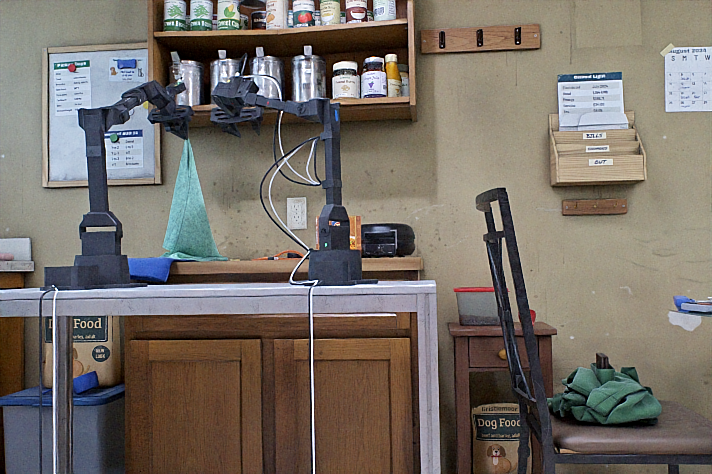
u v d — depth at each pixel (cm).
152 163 260.0
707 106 242.2
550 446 158.3
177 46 245.3
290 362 204.3
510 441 229.4
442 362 247.9
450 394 247.2
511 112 248.8
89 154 176.6
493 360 217.4
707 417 238.5
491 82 249.9
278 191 256.0
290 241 254.9
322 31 230.3
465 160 249.8
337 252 167.2
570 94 246.5
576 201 243.7
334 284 153.3
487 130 249.4
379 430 201.8
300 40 238.1
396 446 200.4
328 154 172.6
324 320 203.8
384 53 252.9
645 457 156.4
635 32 245.6
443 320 248.4
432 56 252.3
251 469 204.3
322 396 203.8
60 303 154.8
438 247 249.6
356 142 253.9
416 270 203.8
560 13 248.4
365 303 148.3
